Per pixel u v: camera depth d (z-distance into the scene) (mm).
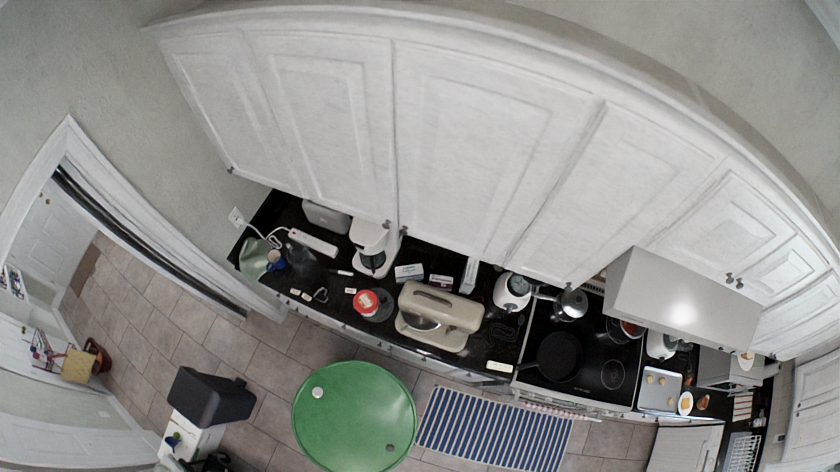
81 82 467
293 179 1068
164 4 612
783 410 588
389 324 1403
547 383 1233
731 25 294
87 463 679
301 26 523
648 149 429
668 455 1295
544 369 1264
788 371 717
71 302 2188
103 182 666
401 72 532
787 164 373
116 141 679
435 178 767
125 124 691
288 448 1776
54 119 420
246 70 657
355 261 1522
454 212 861
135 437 1381
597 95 422
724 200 396
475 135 598
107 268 2452
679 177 432
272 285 1494
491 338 1360
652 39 470
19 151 324
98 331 2073
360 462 1099
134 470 1054
